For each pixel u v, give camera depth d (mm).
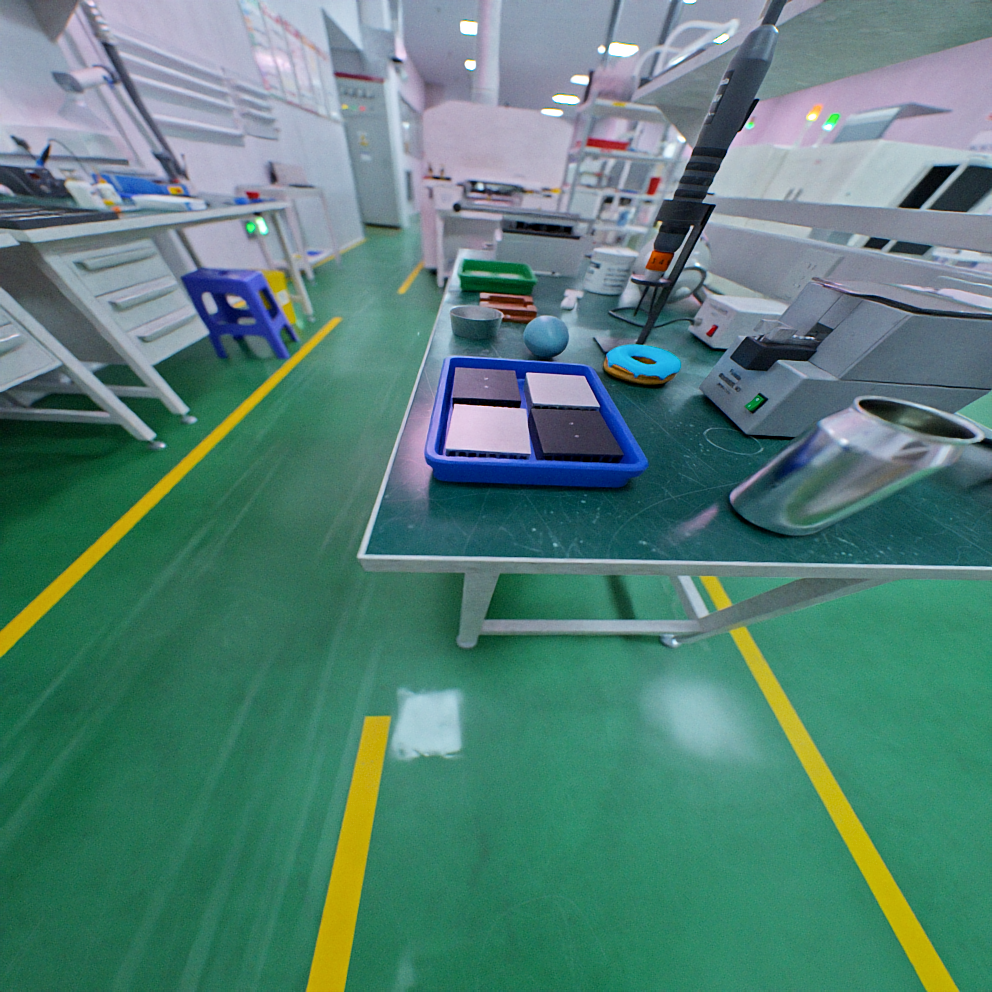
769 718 775
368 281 3441
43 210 1022
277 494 1166
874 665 887
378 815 608
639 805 646
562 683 794
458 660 813
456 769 664
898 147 2585
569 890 561
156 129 1746
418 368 2008
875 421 182
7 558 914
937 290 417
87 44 1588
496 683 783
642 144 11676
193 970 478
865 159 2649
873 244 2591
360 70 5227
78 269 995
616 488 281
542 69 7995
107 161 1700
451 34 6578
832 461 198
